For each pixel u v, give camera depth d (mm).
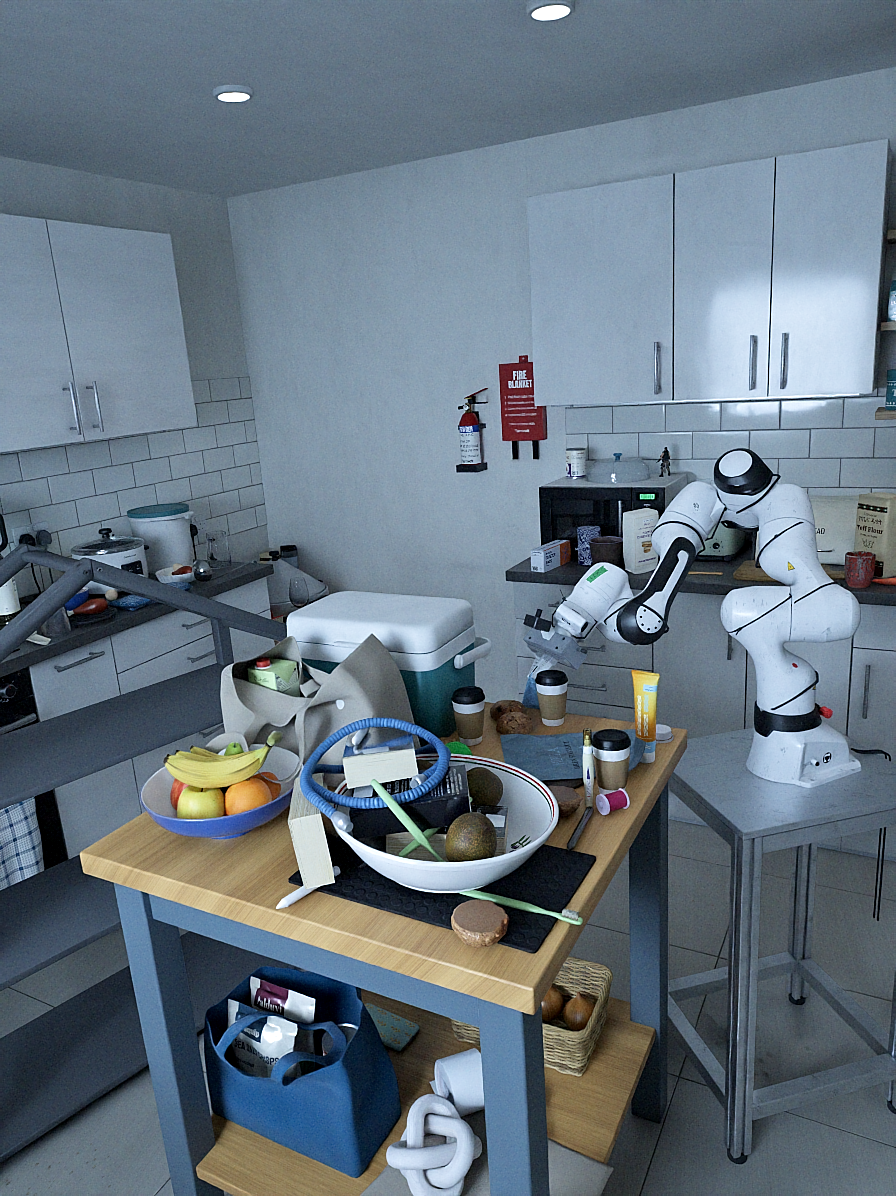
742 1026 1690
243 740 1474
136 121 2658
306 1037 1651
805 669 1705
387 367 3739
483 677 3930
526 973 1067
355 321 3753
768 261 2654
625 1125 1892
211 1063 1650
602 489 3009
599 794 1484
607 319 2929
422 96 2607
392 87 2502
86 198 3254
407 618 1704
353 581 4133
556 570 2986
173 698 2228
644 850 1723
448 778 1288
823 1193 1712
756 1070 2011
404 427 3778
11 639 1708
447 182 3395
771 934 2465
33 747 1984
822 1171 1757
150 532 3322
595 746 1448
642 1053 1763
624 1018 1858
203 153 3095
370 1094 1576
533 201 2940
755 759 1782
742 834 1578
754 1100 1768
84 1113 2021
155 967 1456
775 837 1597
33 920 1990
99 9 1845
